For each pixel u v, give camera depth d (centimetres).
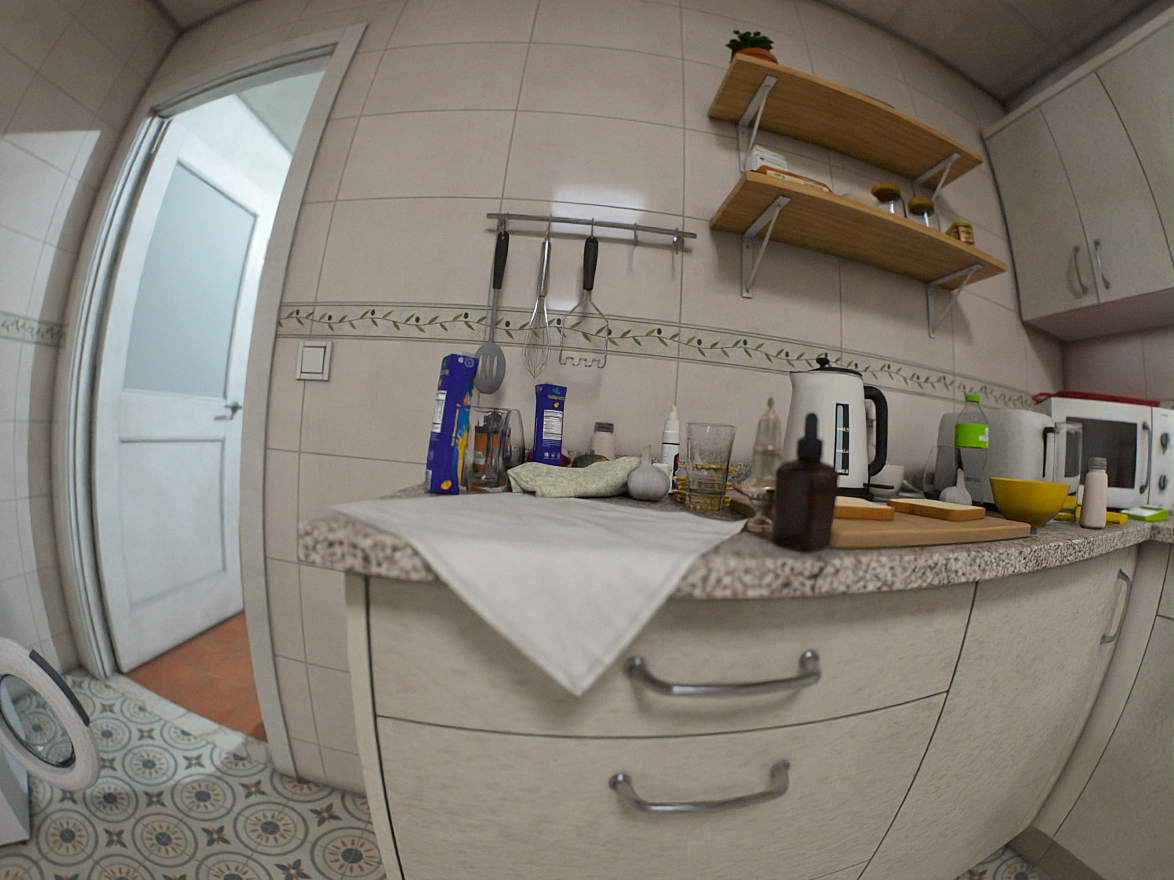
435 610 33.0
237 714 104.5
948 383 97.1
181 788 62.4
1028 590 37.1
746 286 92.7
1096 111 39.8
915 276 94.2
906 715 36.0
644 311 91.9
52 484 80.8
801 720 35.1
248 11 82.4
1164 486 41.7
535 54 89.7
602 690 33.9
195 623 141.7
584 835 34.0
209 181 126.7
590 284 84.1
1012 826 39.9
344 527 29.6
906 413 96.2
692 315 92.6
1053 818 34.8
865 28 95.7
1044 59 59.3
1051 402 69.8
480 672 33.3
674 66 91.8
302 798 80.4
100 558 93.0
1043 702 38.4
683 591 30.1
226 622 161.9
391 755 32.9
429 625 33.0
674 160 92.0
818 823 35.7
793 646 34.9
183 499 141.3
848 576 30.9
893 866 37.1
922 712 36.2
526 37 89.4
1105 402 58.4
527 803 33.7
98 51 41.2
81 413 86.9
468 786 33.3
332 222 87.5
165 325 123.7
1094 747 34.5
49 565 75.6
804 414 67.5
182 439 139.4
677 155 92.0
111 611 94.0
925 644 35.9
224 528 167.5
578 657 27.9
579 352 91.3
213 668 124.1
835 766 35.5
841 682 35.3
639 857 34.4
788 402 94.1
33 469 71.2
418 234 88.8
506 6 88.8
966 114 98.5
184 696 100.9
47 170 48.2
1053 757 39.9
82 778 28.7
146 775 58.3
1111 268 57.1
